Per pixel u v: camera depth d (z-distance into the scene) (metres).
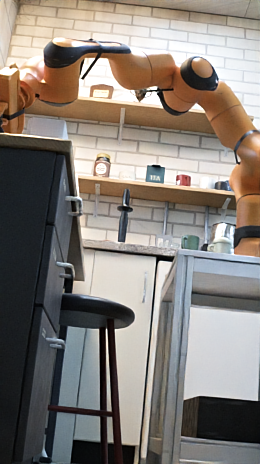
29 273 1.228
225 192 3.023
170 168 3.268
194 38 3.527
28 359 1.177
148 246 2.553
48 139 1.308
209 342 2.460
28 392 1.158
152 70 1.722
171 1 3.517
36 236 1.252
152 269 2.539
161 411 1.751
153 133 3.324
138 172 3.248
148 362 2.457
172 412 1.377
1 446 1.124
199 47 3.508
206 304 1.855
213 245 2.654
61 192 1.326
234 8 3.519
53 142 1.306
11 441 1.128
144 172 3.250
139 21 3.542
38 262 1.235
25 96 1.575
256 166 1.705
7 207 1.267
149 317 2.478
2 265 1.230
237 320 2.493
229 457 1.348
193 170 3.270
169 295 1.754
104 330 1.904
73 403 2.362
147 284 2.519
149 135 3.319
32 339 1.189
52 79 1.587
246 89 3.439
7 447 1.125
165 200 3.180
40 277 1.227
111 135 3.307
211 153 3.307
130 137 3.309
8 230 1.252
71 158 1.344
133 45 3.490
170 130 3.335
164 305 1.845
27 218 1.262
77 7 3.554
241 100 3.418
